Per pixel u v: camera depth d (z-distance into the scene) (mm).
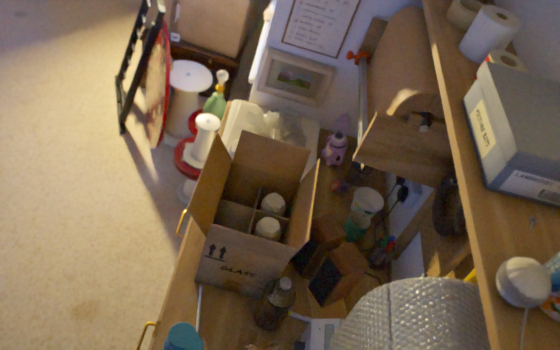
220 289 1466
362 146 1398
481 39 1158
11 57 3205
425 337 774
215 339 1358
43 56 3291
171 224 2630
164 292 2354
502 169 831
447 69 1133
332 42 1833
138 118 3117
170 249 2524
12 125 2819
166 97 2497
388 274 1664
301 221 1355
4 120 2829
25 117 2885
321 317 1488
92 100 3123
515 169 826
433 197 1491
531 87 951
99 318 2191
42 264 2295
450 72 1127
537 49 1205
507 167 825
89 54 3427
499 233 798
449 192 1385
